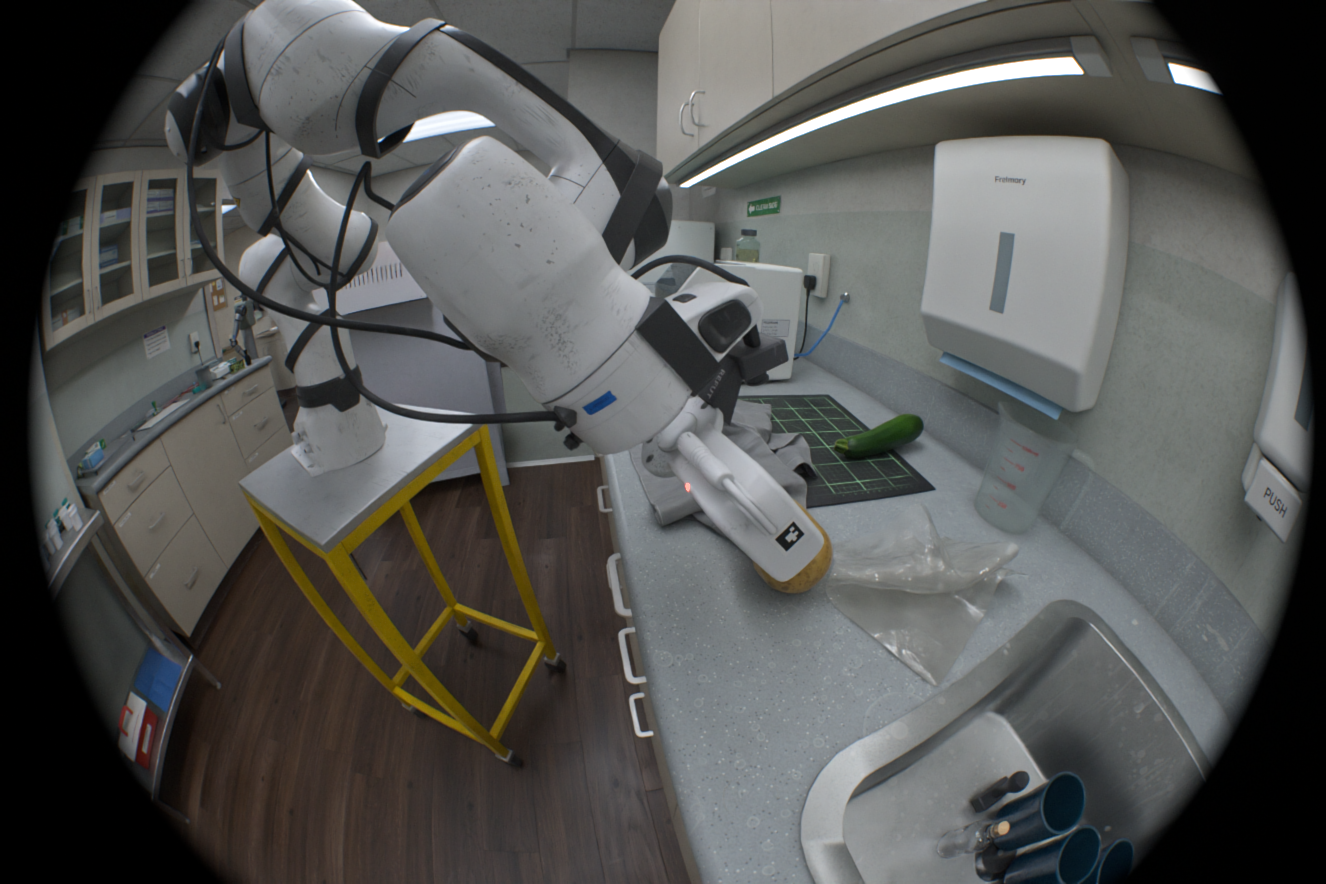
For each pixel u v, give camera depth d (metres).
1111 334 0.250
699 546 0.384
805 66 0.352
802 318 1.060
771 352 0.229
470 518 1.687
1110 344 0.258
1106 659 0.169
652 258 1.517
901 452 0.562
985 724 0.283
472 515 1.708
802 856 0.119
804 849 0.122
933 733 0.176
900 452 0.562
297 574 0.487
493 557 1.472
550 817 0.600
